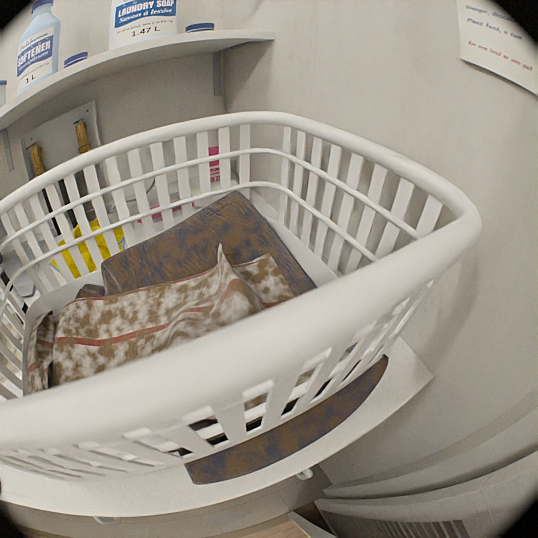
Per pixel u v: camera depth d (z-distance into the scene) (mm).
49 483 142
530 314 137
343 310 86
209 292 339
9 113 195
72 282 351
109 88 449
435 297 264
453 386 251
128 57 284
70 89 377
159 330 321
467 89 128
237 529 656
